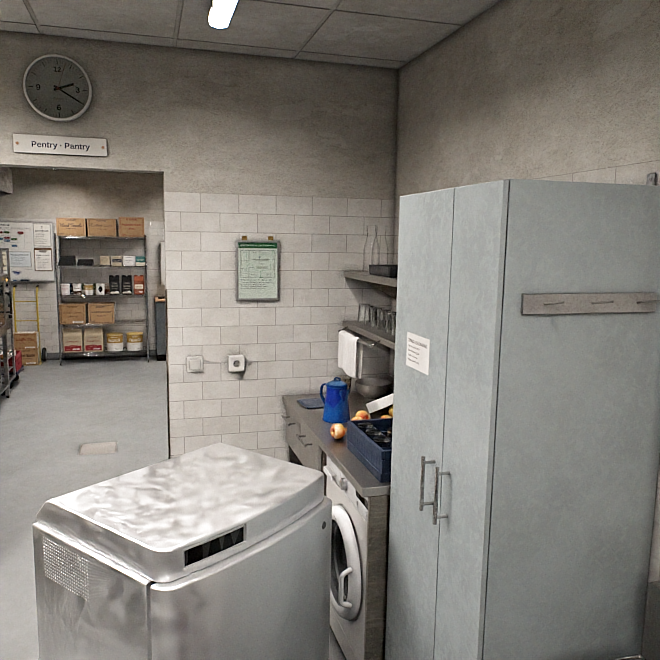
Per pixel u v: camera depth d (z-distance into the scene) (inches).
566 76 82.05
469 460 66.05
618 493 67.47
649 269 64.45
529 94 89.97
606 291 63.39
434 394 73.79
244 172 129.61
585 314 63.09
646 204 63.23
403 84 133.20
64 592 73.88
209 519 70.65
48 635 77.28
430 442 75.15
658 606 67.63
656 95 67.77
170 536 66.47
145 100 122.50
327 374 140.84
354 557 95.28
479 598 64.70
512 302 60.61
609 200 61.97
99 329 348.73
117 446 210.38
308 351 138.86
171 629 63.75
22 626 112.75
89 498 75.75
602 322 63.79
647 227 63.65
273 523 74.69
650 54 68.44
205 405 134.26
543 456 64.13
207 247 129.70
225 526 69.00
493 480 62.92
